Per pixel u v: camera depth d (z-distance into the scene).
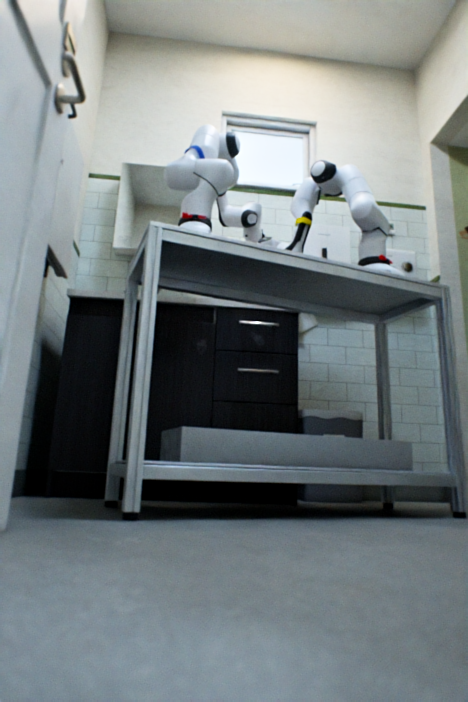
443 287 1.788
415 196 2.902
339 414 2.259
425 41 2.939
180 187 1.723
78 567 0.646
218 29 2.908
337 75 3.063
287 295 1.926
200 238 1.451
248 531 1.085
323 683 0.322
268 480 1.358
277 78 3.000
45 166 1.007
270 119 2.956
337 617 0.469
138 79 2.876
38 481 2.042
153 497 1.890
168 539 0.922
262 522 1.276
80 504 1.592
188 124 2.837
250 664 0.349
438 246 2.716
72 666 0.333
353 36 2.924
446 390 1.711
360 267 1.659
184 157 1.718
